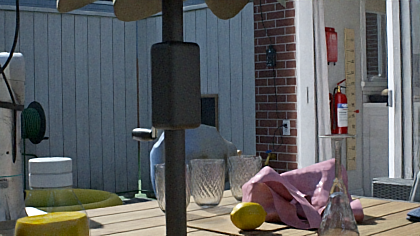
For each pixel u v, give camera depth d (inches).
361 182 253.12
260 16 222.08
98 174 257.76
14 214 64.82
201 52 243.23
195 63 46.43
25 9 235.15
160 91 45.96
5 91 64.44
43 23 241.25
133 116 268.96
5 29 231.02
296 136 212.44
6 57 65.17
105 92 259.86
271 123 219.90
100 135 258.37
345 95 235.49
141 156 270.43
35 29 239.07
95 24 256.50
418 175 117.19
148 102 266.20
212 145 113.03
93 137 256.21
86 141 254.09
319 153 219.58
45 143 242.17
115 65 262.95
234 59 231.31
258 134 224.18
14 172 65.24
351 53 247.29
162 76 45.77
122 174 265.39
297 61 211.83
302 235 48.14
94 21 256.17
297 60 211.82
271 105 219.70
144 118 268.33
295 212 53.03
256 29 223.54
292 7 212.11
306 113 213.47
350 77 246.85
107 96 260.50
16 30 53.38
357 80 250.97
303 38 212.41
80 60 252.11
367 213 56.33
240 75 229.45
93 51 256.01
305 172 56.82
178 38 46.14
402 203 60.96
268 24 219.64
